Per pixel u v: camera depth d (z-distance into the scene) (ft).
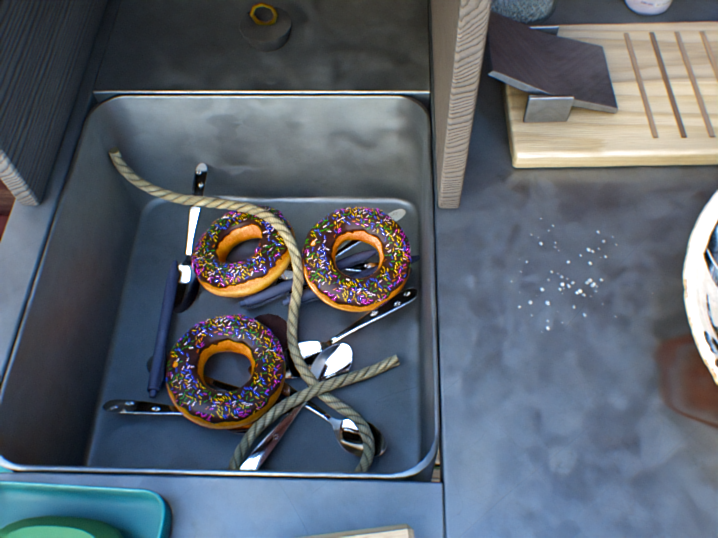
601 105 1.814
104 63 2.089
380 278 2.080
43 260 1.732
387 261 2.105
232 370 2.093
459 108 1.462
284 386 2.037
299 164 2.262
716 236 1.417
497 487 1.413
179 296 2.224
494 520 1.380
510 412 1.494
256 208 2.176
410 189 2.326
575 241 1.716
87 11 2.077
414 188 2.299
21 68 1.710
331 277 2.068
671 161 1.806
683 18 2.125
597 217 1.751
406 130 2.097
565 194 1.791
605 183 1.806
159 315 2.196
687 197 1.776
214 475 1.450
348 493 1.414
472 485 1.416
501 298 1.638
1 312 1.654
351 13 2.177
